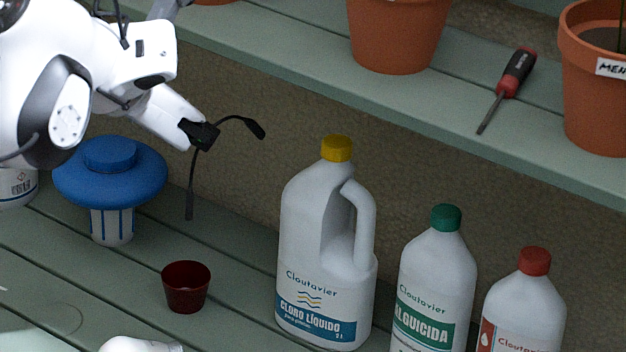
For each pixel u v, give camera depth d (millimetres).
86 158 1762
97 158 1754
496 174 1625
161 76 1325
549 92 1425
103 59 1308
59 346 1649
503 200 1636
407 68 1436
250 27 1520
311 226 1579
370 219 1571
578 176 1284
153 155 1806
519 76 1411
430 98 1400
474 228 1683
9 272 1771
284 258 1636
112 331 1679
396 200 1741
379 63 1433
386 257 1797
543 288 1455
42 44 1239
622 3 1256
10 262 1789
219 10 1553
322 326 1648
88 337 1667
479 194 1654
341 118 1736
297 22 1537
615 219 1549
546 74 1460
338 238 1631
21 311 1703
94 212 1805
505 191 1628
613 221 1552
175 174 1983
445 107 1386
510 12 1512
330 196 1572
